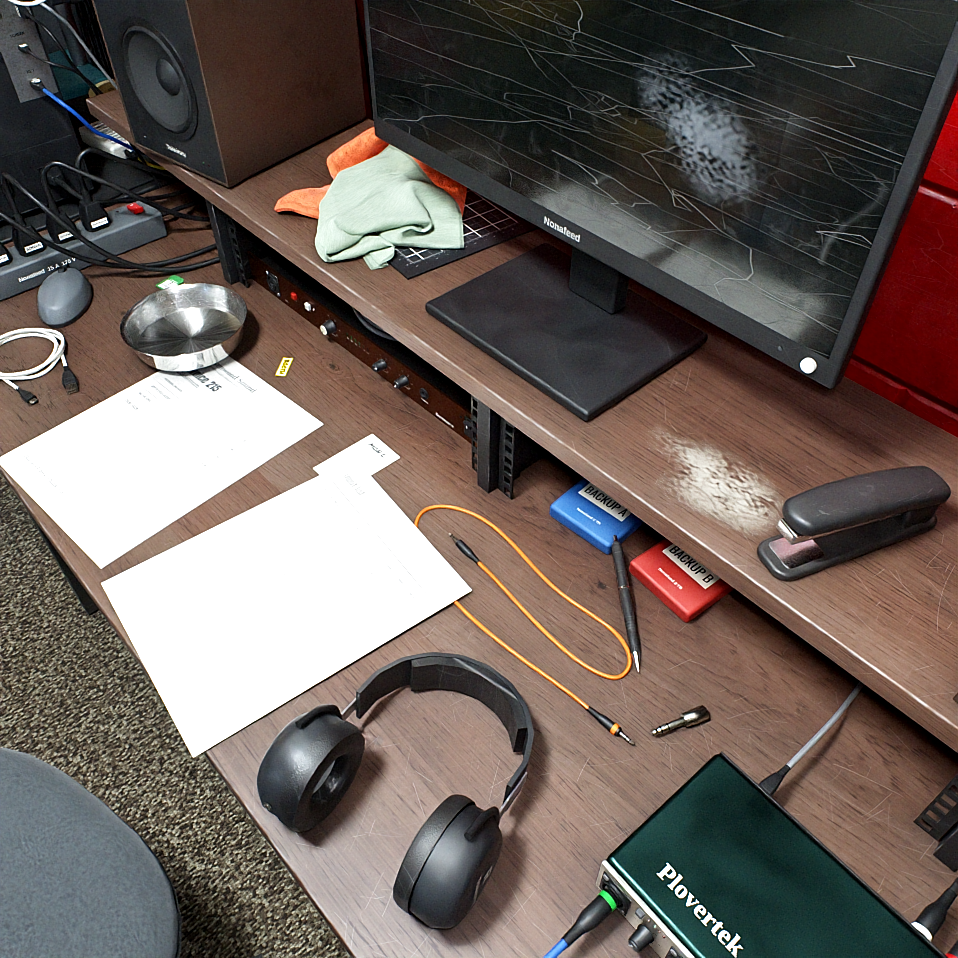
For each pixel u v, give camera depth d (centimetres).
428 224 94.1
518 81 70.5
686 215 64.4
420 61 78.5
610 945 60.8
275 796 61.9
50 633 165.4
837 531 62.5
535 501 89.6
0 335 108.7
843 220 55.1
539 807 67.6
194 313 110.0
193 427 97.1
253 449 94.7
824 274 58.1
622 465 71.3
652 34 58.9
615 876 59.3
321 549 84.9
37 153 124.4
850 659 59.5
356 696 69.6
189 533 86.6
